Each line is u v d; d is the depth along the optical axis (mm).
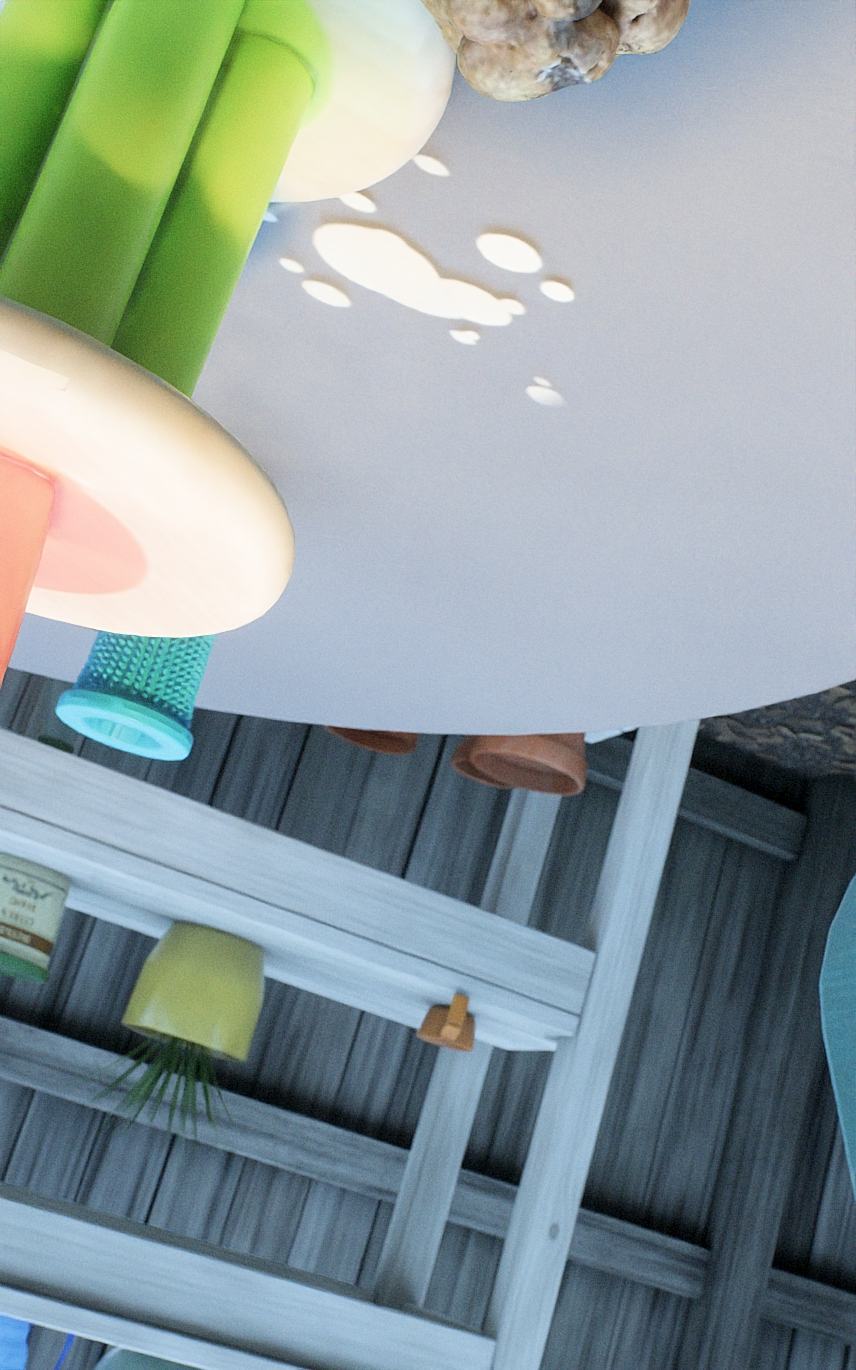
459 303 291
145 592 213
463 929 1391
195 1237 2182
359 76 226
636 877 1460
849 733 2437
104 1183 2151
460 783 2456
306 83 227
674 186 247
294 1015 2292
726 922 2589
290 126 225
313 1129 2230
